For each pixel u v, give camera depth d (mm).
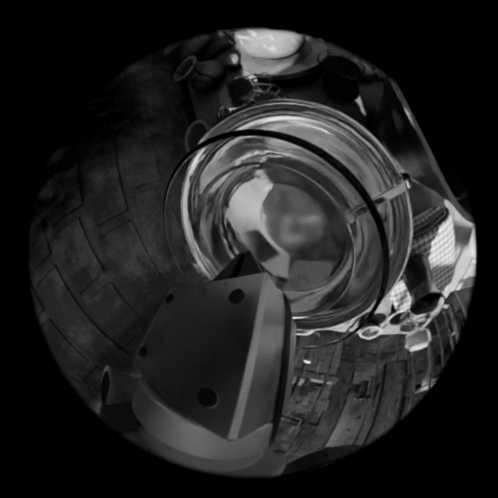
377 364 225
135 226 182
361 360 1540
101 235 126
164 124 171
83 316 80
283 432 654
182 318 50
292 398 1176
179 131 210
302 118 62
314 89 88
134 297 178
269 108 62
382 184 60
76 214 77
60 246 53
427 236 72
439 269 63
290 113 61
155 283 218
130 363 132
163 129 175
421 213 91
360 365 1644
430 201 71
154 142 172
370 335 252
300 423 718
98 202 111
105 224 131
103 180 108
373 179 69
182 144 229
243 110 67
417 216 99
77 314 70
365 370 1651
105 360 88
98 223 118
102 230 127
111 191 128
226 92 79
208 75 92
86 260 101
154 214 211
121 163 130
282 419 859
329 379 851
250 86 67
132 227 176
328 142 79
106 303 128
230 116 74
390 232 74
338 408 932
